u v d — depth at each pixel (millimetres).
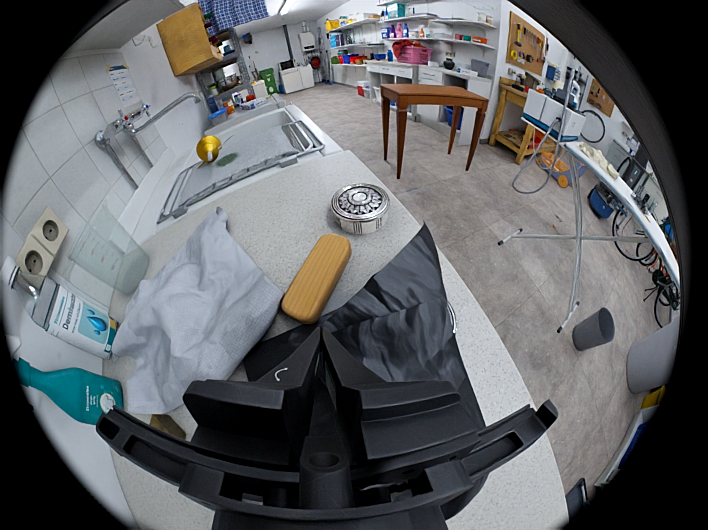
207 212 330
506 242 1235
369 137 2318
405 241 239
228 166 402
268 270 238
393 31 1982
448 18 1082
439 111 2049
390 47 2446
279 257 247
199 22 434
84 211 196
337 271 190
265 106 1036
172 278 206
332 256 196
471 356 155
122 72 226
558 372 660
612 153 1122
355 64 3295
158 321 174
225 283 231
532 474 62
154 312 169
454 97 1116
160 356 158
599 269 913
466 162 1852
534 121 589
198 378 138
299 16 2993
